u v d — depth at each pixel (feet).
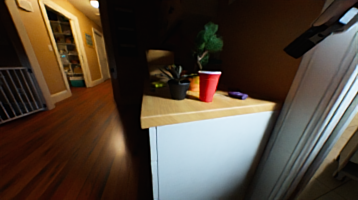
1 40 4.679
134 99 7.167
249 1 1.688
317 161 1.179
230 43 2.120
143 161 3.068
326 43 0.957
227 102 1.224
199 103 1.168
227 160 1.369
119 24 5.641
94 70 12.673
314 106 1.054
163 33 4.258
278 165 1.384
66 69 11.900
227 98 1.370
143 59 6.544
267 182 1.528
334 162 3.192
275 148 1.401
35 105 5.779
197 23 2.908
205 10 2.363
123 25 5.702
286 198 1.423
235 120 1.151
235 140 1.272
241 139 1.299
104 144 3.655
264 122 1.312
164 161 1.065
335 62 0.919
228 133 1.192
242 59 1.874
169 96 1.385
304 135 1.138
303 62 1.098
